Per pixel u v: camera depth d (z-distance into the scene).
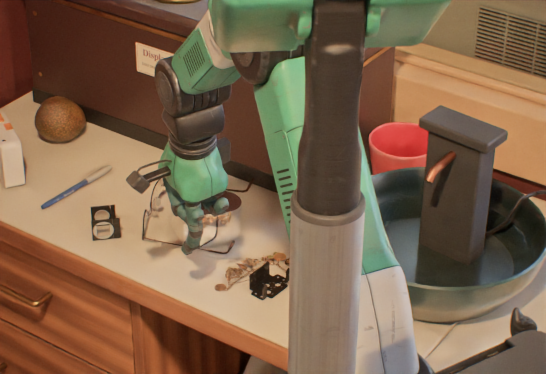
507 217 1.750
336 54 0.795
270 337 1.639
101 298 1.841
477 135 1.631
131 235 1.834
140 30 1.948
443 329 1.654
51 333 1.960
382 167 1.864
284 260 1.784
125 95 2.034
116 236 1.825
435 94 1.958
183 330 1.920
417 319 1.665
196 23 1.882
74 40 2.046
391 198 1.834
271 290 1.720
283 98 1.173
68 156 2.022
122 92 2.035
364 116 1.896
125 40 1.977
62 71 2.098
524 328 1.490
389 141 1.932
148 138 2.046
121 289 1.757
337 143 0.831
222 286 1.726
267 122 1.213
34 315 1.965
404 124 1.924
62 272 1.869
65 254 1.797
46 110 2.008
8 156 1.906
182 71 1.431
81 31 2.027
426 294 1.595
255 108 1.881
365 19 0.787
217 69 1.344
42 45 2.098
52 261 1.823
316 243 0.871
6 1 2.139
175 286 1.731
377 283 1.179
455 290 1.585
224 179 1.580
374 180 1.811
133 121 2.051
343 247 0.873
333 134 0.827
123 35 1.974
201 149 1.540
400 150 1.942
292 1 0.768
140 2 1.945
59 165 1.998
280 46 0.859
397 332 1.189
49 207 1.895
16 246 1.859
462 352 1.614
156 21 1.908
